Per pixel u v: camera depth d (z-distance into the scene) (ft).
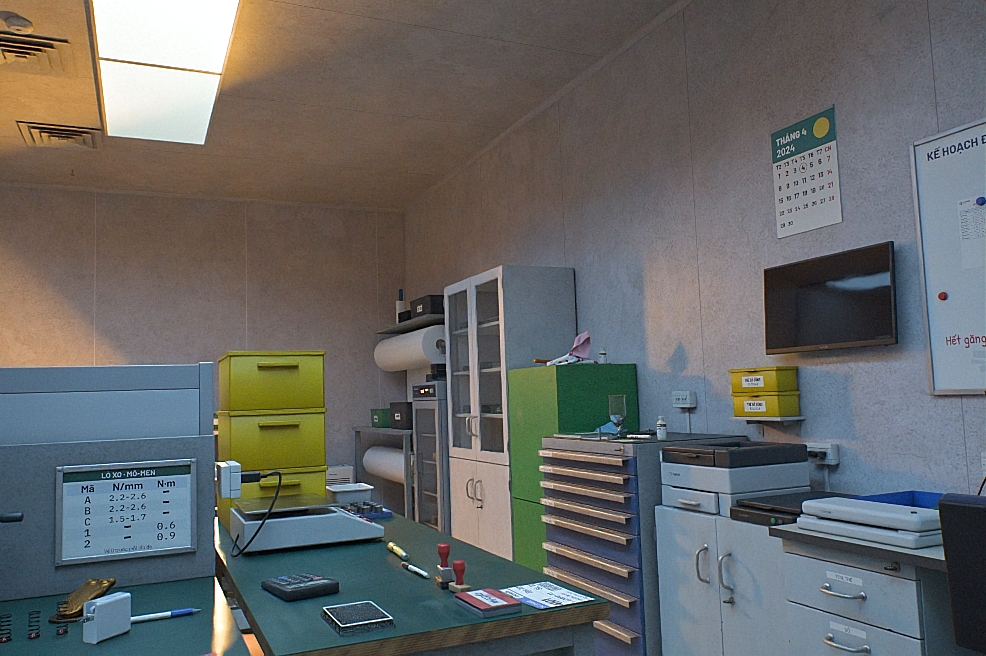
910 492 7.806
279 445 7.002
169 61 12.708
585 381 12.133
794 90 9.565
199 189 20.682
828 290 8.855
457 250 19.679
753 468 8.460
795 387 9.444
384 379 22.943
